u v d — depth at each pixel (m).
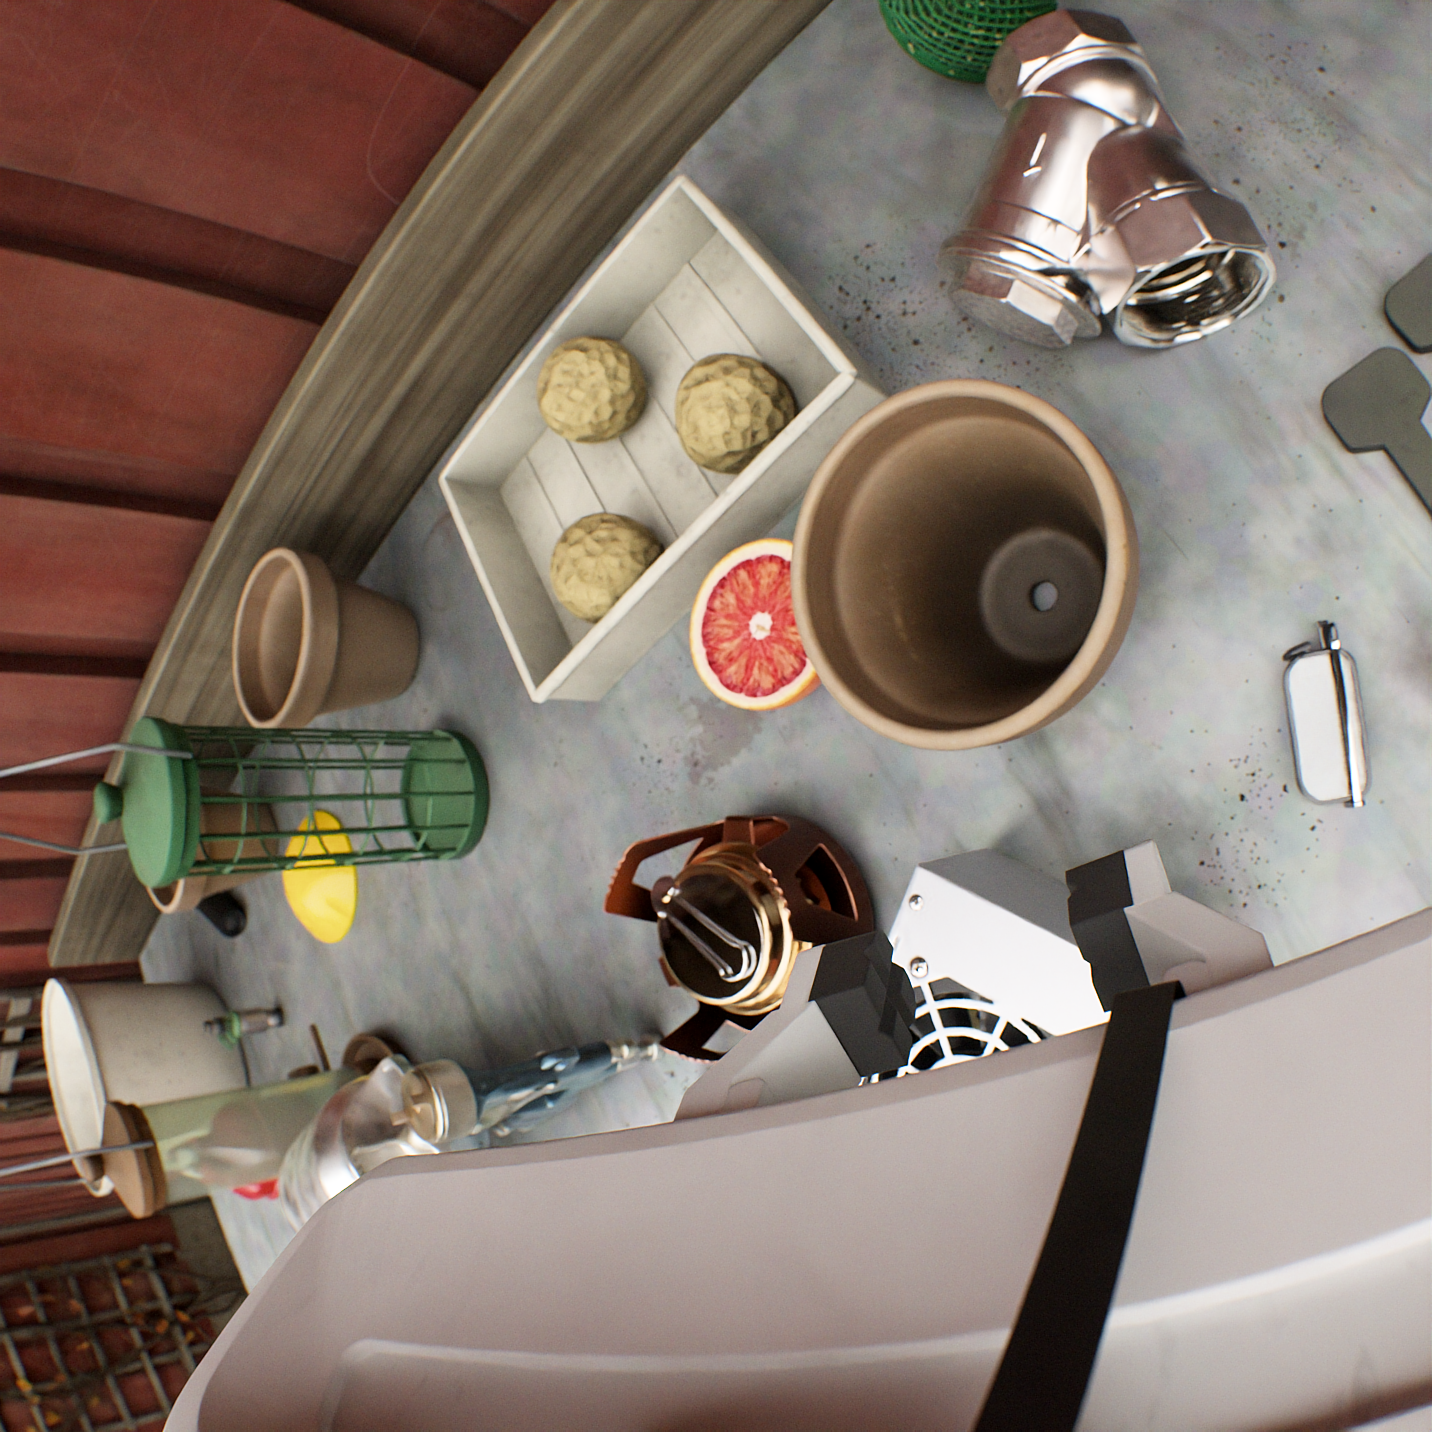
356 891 0.665
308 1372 0.096
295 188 0.418
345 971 0.678
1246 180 0.300
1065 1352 0.052
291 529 0.596
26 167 0.320
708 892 0.390
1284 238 0.293
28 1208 2.013
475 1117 0.383
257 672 0.599
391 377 0.532
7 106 0.288
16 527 0.492
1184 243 0.261
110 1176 0.459
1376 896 0.277
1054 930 0.295
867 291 0.412
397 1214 0.123
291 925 0.735
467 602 0.587
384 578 0.650
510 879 0.555
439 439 0.596
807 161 0.433
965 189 0.380
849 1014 0.142
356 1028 0.670
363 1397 0.092
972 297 0.326
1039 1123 0.086
